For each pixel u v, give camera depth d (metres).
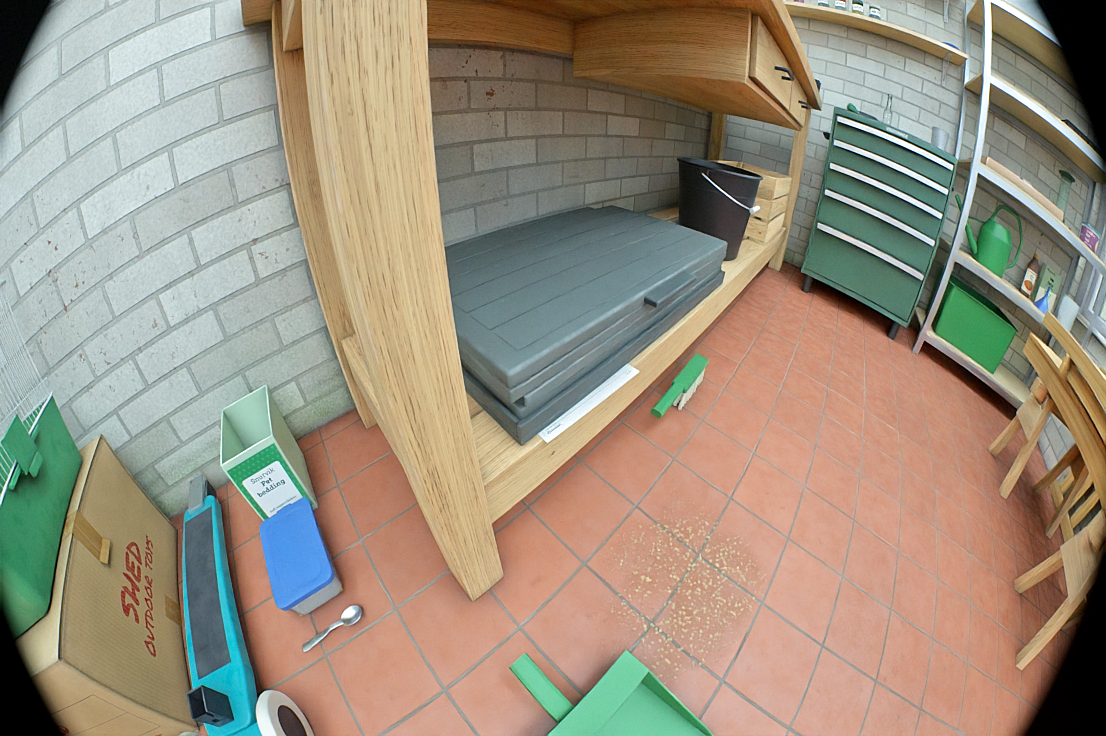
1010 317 0.622
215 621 0.298
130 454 0.366
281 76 0.350
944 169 0.622
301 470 0.583
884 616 0.337
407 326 0.228
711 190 0.853
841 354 0.986
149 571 0.289
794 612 0.407
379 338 0.215
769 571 0.477
